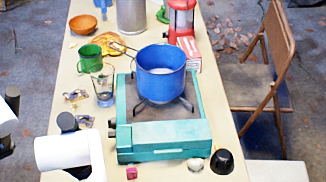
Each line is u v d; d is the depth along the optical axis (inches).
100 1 73.05
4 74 105.09
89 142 29.33
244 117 92.81
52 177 45.75
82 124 51.22
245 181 45.14
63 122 29.36
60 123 29.32
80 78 58.86
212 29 120.25
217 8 129.46
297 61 108.48
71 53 63.47
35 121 92.35
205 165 46.92
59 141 29.23
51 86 101.48
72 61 61.92
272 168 65.55
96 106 54.45
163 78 46.08
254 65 77.82
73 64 61.36
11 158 84.23
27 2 133.89
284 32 62.81
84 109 54.03
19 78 103.97
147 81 46.91
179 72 46.61
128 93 51.76
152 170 46.46
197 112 49.10
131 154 45.88
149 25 69.28
